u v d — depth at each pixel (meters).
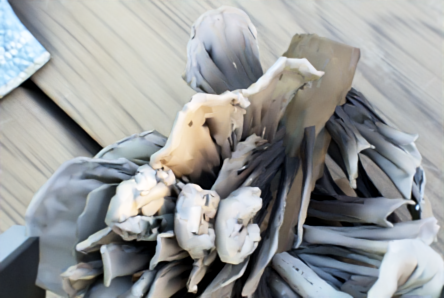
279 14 0.196
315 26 0.193
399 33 0.186
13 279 0.114
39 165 0.218
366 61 0.188
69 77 0.216
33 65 0.215
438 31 0.183
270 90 0.125
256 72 0.158
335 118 0.142
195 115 0.109
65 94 0.216
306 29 0.194
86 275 0.108
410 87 0.185
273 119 0.133
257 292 0.138
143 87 0.208
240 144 0.130
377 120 0.147
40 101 0.225
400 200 0.136
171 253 0.110
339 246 0.144
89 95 0.213
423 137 0.183
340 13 0.191
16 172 0.220
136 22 0.209
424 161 0.183
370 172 0.187
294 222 0.146
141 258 0.115
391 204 0.136
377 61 0.187
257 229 0.122
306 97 0.141
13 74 0.217
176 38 0.205
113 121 0.211
